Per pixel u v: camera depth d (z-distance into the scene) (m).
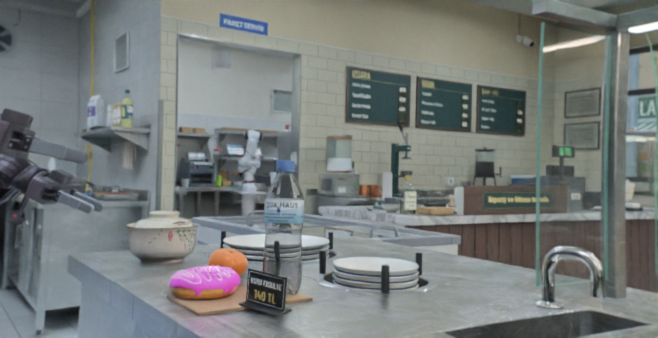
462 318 0.790
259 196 6.956
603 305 0.917
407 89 5.481
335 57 5.041
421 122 5.581
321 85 4.958
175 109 4.241
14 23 6.130
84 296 1.302
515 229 2.749
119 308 0.961
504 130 6.247
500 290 0.994
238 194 6.805
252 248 1.241
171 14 4.234
